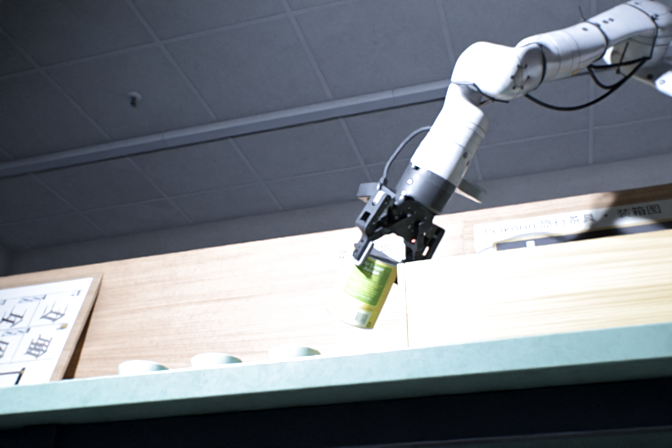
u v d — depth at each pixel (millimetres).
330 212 4377
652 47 1123
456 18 3046
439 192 999
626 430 583
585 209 1299
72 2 2961
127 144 3777
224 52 3225
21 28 3090
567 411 601
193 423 692
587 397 602
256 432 670
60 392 690
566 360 571
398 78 3383
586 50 1062
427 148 1005
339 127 3720
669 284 618
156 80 3391
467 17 3041
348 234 1419
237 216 4539
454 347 601
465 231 1341
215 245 4509
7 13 3014
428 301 673
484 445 824
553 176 4065
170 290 1478
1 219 4565
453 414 626
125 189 4251
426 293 678
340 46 3193
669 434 777
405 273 694
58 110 3589
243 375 644
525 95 1091
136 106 3563
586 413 596
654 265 629
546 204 1328
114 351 1450
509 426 609
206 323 1419
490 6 2987
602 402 597
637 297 621
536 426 603
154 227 4664
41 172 4086
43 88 3440
